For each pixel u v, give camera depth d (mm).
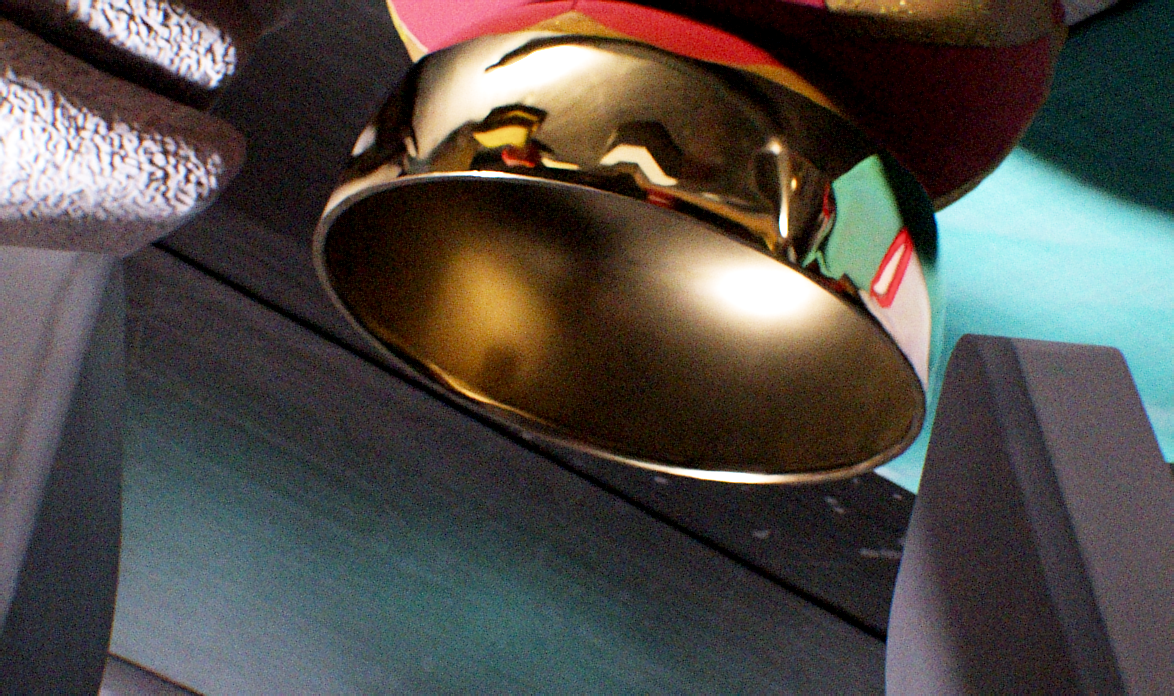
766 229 300
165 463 578
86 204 412
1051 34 344
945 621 107
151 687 574
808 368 373
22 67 397
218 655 577
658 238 382
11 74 396
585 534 643
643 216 380
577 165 299
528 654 626
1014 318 490
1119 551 93
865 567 649
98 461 104
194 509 580
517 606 627
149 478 575
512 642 624
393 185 313
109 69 413
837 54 326
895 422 348
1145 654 88
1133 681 86
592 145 300
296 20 469
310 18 467
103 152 404
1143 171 425
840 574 660
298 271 580
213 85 416
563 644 632
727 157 301
